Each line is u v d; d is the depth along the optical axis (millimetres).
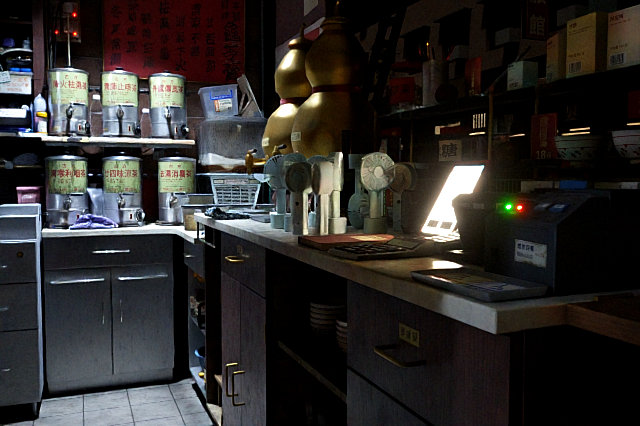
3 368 2527
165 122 3137
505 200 981
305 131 2006
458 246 1155
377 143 2052
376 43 5010
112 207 2971
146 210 3308
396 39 4870
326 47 2014
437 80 1686
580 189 828
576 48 1180
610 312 666
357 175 1585
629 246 795
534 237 784
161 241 2982
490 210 1010
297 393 1646
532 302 719
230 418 2025
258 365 1688
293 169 1555
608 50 1111
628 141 1059
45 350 3005
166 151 3513
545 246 765
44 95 3055
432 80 1689
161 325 3003
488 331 694
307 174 1524
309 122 2001
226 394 1905
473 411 760
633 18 1061
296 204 1554
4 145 3088
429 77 1693
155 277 2939
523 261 805
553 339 715
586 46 1156
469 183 1321
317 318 1534
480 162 1326
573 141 1180
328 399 1683
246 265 1788
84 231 2816
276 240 1437
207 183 3218
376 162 1601
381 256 1082
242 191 3175
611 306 697
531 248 789
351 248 1124
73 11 3219
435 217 1364
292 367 1637
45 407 2723
